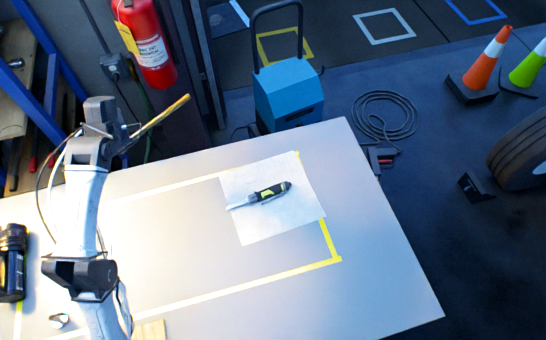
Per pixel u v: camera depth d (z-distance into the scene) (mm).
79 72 1732
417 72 2511
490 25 2791
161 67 1305
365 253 1077
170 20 1322
